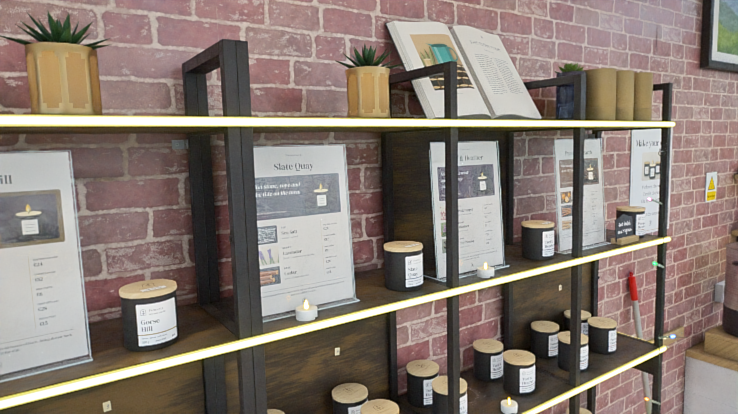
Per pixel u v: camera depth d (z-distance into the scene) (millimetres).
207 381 1001
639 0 1825
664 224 1526
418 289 1045
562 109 1324
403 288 1031
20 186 692
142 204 942
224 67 751
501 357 1377
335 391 1151
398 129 1081
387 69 980
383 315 1250
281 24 1068
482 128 1170
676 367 2204
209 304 982
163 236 967
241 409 818
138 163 933
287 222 913
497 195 1221
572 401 1339
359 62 968
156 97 942
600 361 1479
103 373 689
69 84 696
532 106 1319
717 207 2313
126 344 763
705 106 2173
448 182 1031
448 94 1009
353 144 1191
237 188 775
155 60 936
